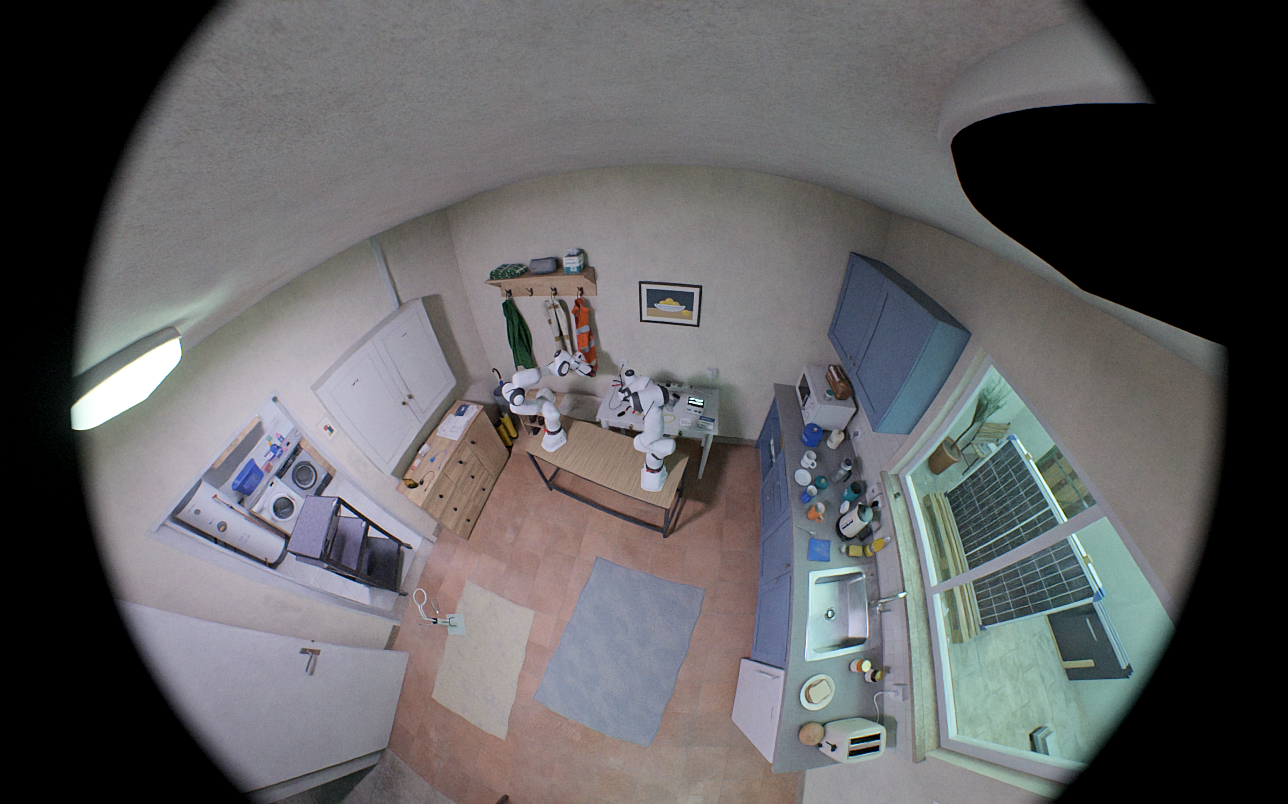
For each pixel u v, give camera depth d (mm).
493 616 1480
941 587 549
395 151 151
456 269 2052
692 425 2158
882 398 1104
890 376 1045
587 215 1682
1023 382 358
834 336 1735
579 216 1693
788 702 565
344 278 930
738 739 734
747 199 1427
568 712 932
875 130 150
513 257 1968
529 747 629
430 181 410
